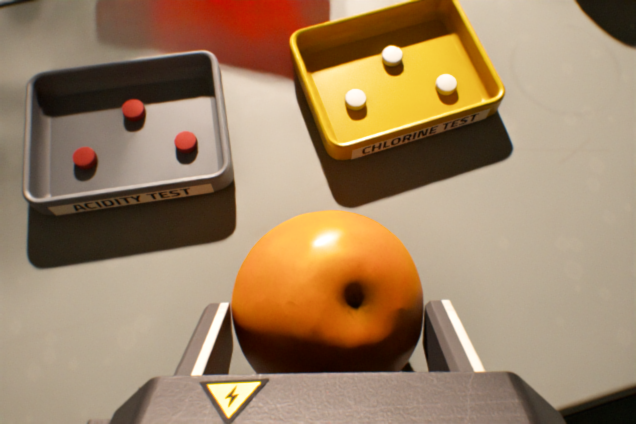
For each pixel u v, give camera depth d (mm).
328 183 263
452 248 252
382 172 266
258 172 265
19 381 227
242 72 286
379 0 306
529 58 293
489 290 245
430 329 192
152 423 124
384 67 284
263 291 182
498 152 271
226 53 291
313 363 175
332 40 288
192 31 295
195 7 302
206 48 292
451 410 128
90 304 240
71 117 270
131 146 264
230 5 303
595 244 254
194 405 129
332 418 125
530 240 254
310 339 174
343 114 273
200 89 277
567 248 253
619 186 265
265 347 181
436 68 285
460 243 253
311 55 286
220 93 263
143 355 232
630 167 269
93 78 273
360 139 255
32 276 244
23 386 226
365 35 291
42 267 246
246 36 295
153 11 300
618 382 231
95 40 292
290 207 258
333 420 125
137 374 229
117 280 244
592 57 294
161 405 130
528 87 286
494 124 277
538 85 286
